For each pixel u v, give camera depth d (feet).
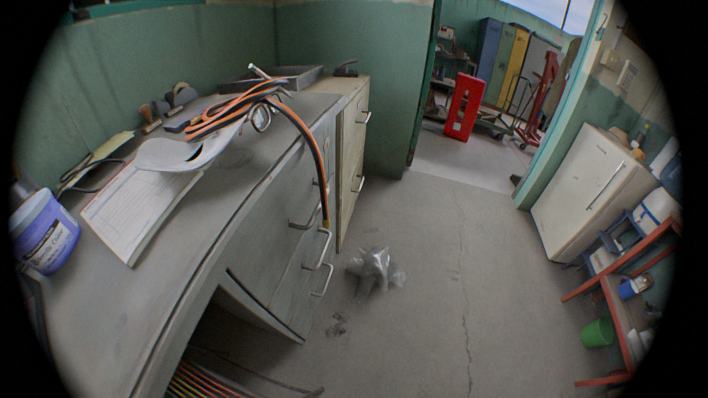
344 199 2.642
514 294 2.554
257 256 0.816
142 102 1.237
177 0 1.025
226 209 0.574
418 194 4.287
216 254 0.479
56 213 0.285
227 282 0.627
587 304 2.004
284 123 1.001
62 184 0.504
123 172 0.671
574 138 2.371
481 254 3.200
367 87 2.570
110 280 0.327
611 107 1.538
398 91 3.270
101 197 0.531
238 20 1.990
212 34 1.720
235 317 2.350
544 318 2.106
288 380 1.826
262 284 0.890
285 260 1.134
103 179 0.682
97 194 0.542
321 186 1.053
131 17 0.706
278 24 2.769
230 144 0.858
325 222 1.251
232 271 0.645
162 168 0.531
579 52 1.560
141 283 0.355
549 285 2.534
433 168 5.010
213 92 2.188
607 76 1.290
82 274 0.300
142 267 0.389
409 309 2.586
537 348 1.778
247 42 2.387
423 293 2.755
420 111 3.895
